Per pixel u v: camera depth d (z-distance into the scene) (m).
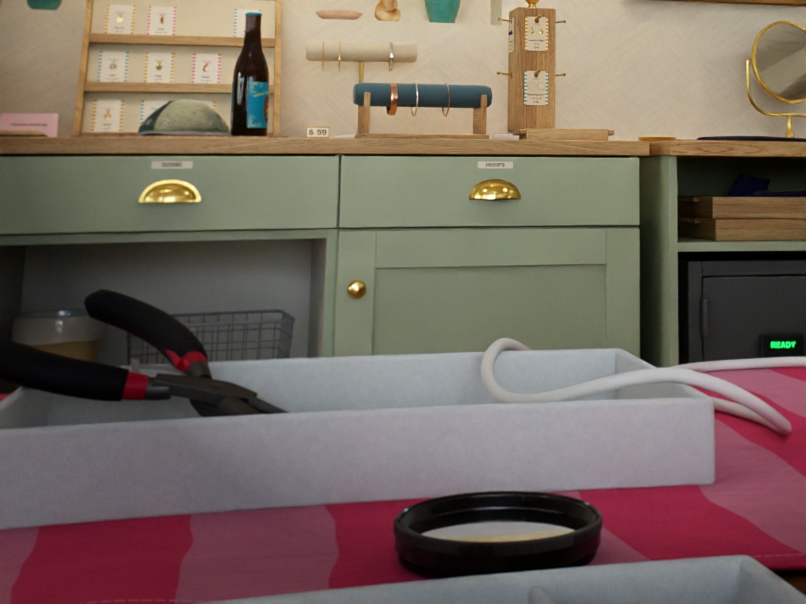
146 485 0.377
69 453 0.374
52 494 0.372
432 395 0.512
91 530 0.364
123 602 0.290
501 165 2.624
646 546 0.335
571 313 2.633
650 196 2.792
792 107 3.293
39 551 0.346
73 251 2.799
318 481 0.386
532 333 2.608
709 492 0.400
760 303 2.734
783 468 0.434
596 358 0.527
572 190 2.657
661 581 0.248
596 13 3.188
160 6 2.890
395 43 2.949
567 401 0.405
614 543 0.339
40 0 2.893
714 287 2.713
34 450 0.372
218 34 2.895
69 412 0.486
